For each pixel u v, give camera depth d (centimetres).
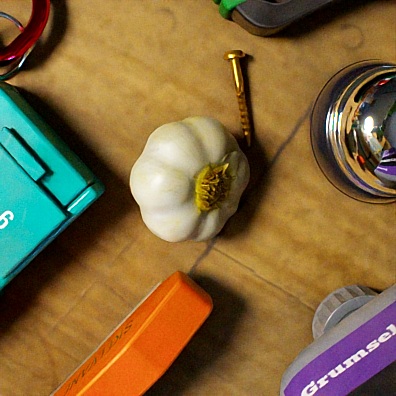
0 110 18.7
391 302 16.7
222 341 22.7
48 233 18.9
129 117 21.5
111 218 21.9
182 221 18.5
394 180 18.3
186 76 21.4
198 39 21.2
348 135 18.6
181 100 21.5
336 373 15.0
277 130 21.7
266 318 22.6
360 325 16.7
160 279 22.3
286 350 22.8
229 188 19.3
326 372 15.4
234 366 22.8
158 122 21.5
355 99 18.5
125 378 18.3
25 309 22.2
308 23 21.3
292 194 22.0
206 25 21.1
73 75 21.2
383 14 21.3
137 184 18.1
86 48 21.1
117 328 22.1
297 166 21.9
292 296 22.5
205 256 22.2
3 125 18.8
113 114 21.4
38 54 21.0
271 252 22.3
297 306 22.6
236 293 22.4
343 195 22.1
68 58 21.1
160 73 21.3
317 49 21.4
